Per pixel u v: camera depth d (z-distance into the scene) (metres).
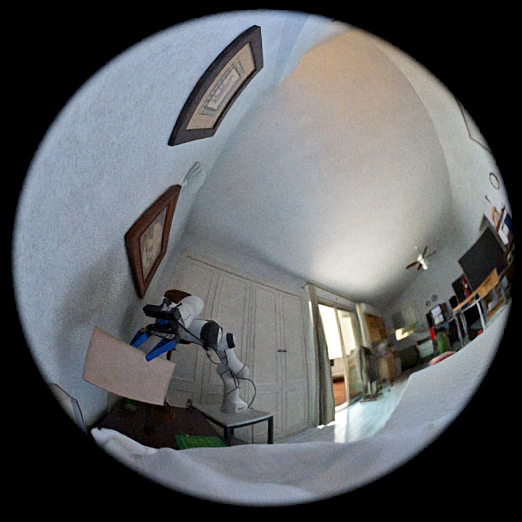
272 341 1.558
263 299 1.845
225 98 0.388
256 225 1.834
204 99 0.280
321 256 2.280
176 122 0.269
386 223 2.002
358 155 1.337
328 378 1.425
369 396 1.388
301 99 0.936
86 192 0.120
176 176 0.569
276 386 1.229
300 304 2.178
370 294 3.369
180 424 0.319
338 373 4.225
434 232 2.290
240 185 1.506
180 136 0.327
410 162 1.302
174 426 0.282
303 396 1.273
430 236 2.357
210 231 1.805
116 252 0.321
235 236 1.895
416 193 1.640
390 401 0.942
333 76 0.680
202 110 0.330
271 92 0.880
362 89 0.730
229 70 0.214
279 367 1.394
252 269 2.035
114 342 0.176
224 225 1.781
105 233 0.234
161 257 0.898
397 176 1.479
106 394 0.192
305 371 1.517
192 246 1.677
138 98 0.091
